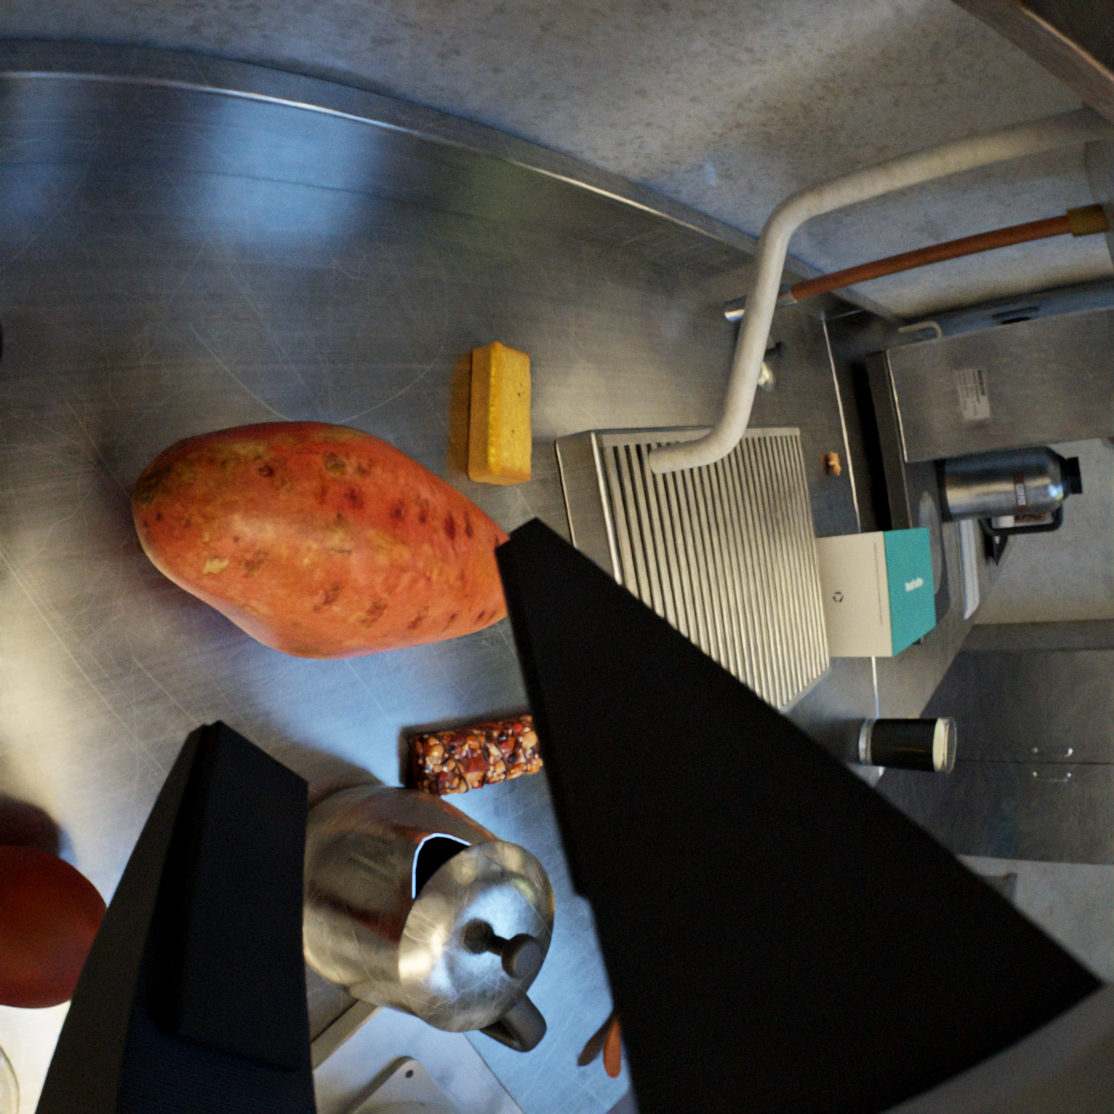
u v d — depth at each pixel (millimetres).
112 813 224
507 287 398
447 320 363
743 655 511
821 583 652
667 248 491
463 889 226
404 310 341
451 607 264
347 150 276
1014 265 669
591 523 410
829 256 614
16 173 196
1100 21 65
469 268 376
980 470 1174
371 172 303
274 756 277
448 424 360
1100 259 633
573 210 397
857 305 749
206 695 258
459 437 365
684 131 347
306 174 289
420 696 336
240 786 61
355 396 318
